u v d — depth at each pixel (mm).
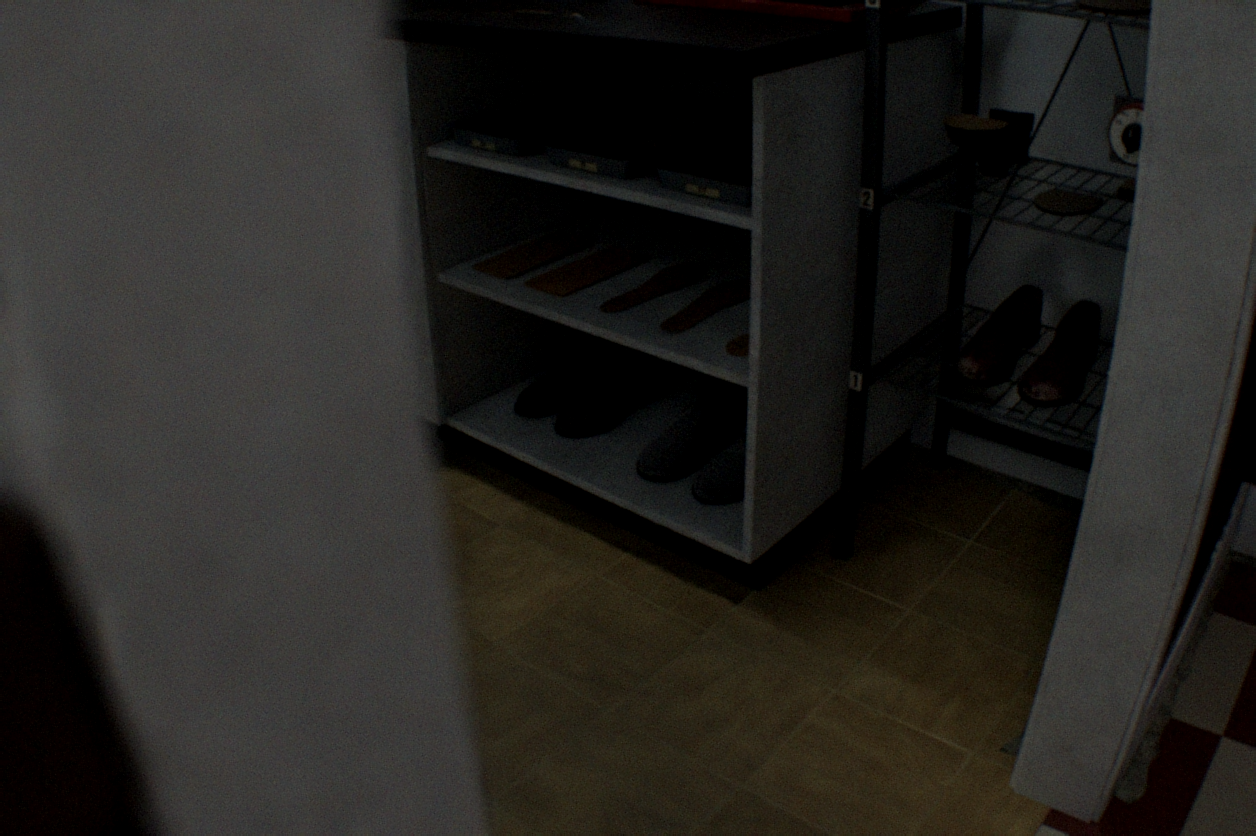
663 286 1878
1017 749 1353
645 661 1599
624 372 2073
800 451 1688
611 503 1937
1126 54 1609
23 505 103
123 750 119
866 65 1493
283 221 109
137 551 103
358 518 126
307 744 127
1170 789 1233
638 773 1380
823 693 1508
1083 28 1617
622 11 1680
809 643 1617
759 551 1668
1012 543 1819
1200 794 1212
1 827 94
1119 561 1089
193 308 103
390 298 122
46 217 88
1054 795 1235
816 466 1746
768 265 1477
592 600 1746
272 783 124
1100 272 1766
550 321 2266
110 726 117
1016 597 1676
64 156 88
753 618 1683
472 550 1886
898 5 1487
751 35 1415
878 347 1820
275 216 108
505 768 1394
